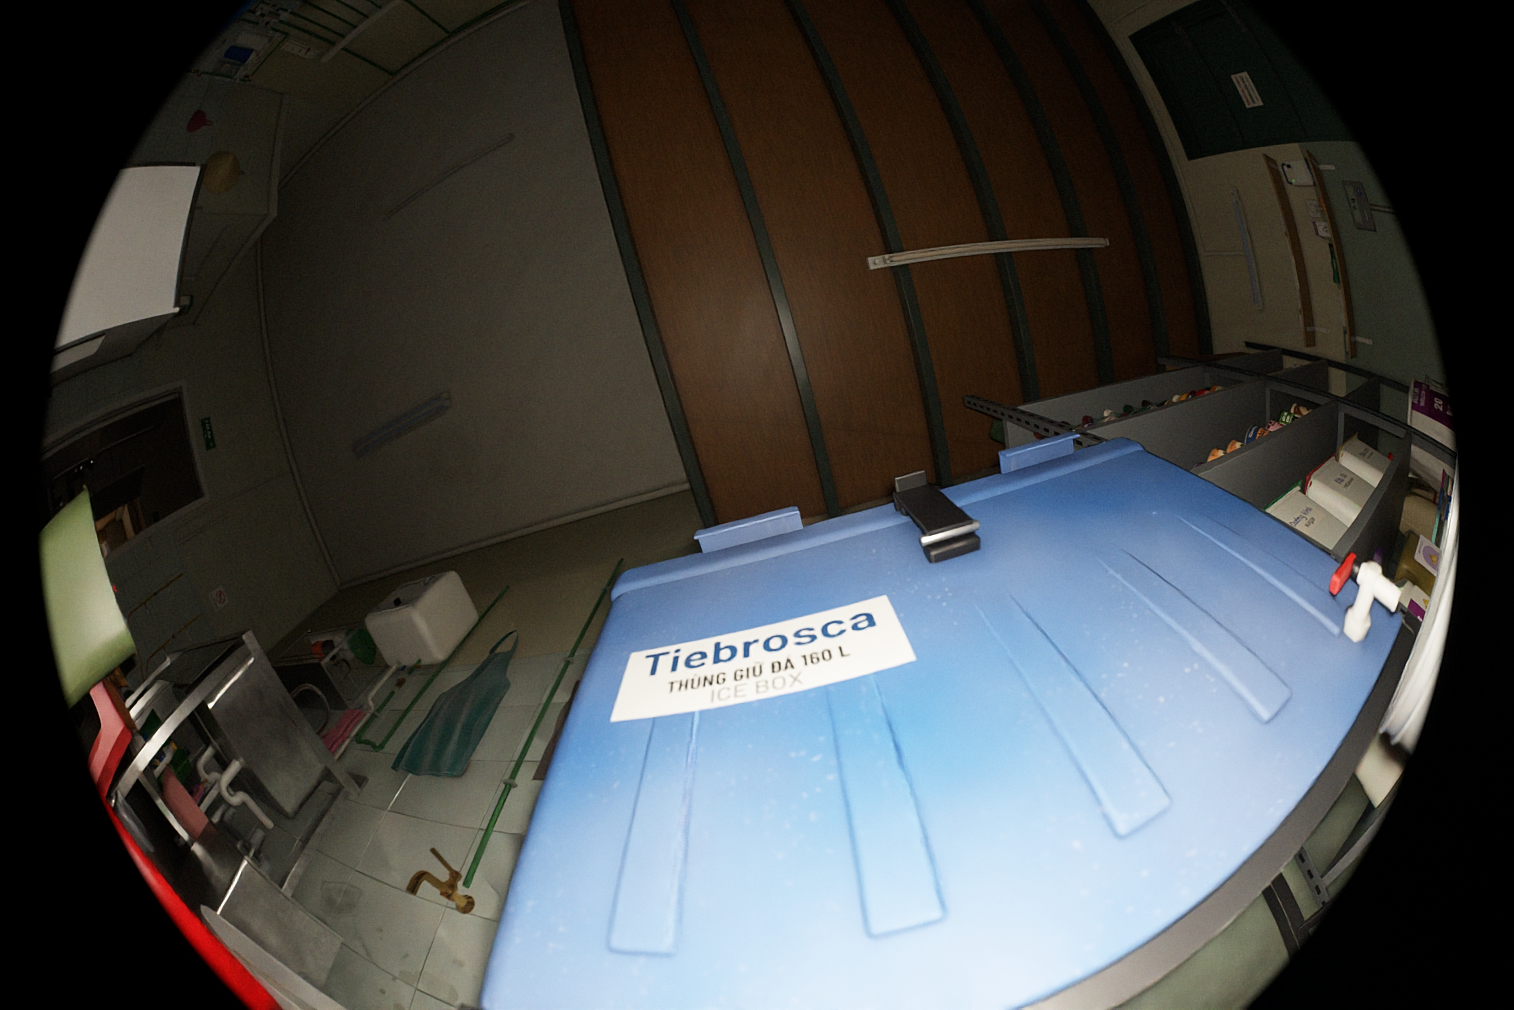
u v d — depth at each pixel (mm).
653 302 1829
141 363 965
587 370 2918
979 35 1275
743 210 1700
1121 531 395
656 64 1430
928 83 1436
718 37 1377
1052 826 176
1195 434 916
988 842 186
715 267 1783
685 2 1279
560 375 2925
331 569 3390
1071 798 186
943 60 1373
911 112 1506
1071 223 1608
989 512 532
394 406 2957
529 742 1079
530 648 1633
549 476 3150
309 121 1593
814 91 1490
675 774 302
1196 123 967
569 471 3139
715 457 2044
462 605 1830
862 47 1381
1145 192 1498
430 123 2180
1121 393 1237
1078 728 224
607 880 221
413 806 868
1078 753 208
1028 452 607
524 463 3119
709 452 2037
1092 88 1236
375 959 356
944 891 169
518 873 229
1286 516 392
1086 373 1883
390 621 1537
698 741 334
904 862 191
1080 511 460
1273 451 544
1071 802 184
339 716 1334
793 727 324
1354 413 401
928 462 2045
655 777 302
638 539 2476
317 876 529
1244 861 72
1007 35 1245
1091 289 1687
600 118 1509
